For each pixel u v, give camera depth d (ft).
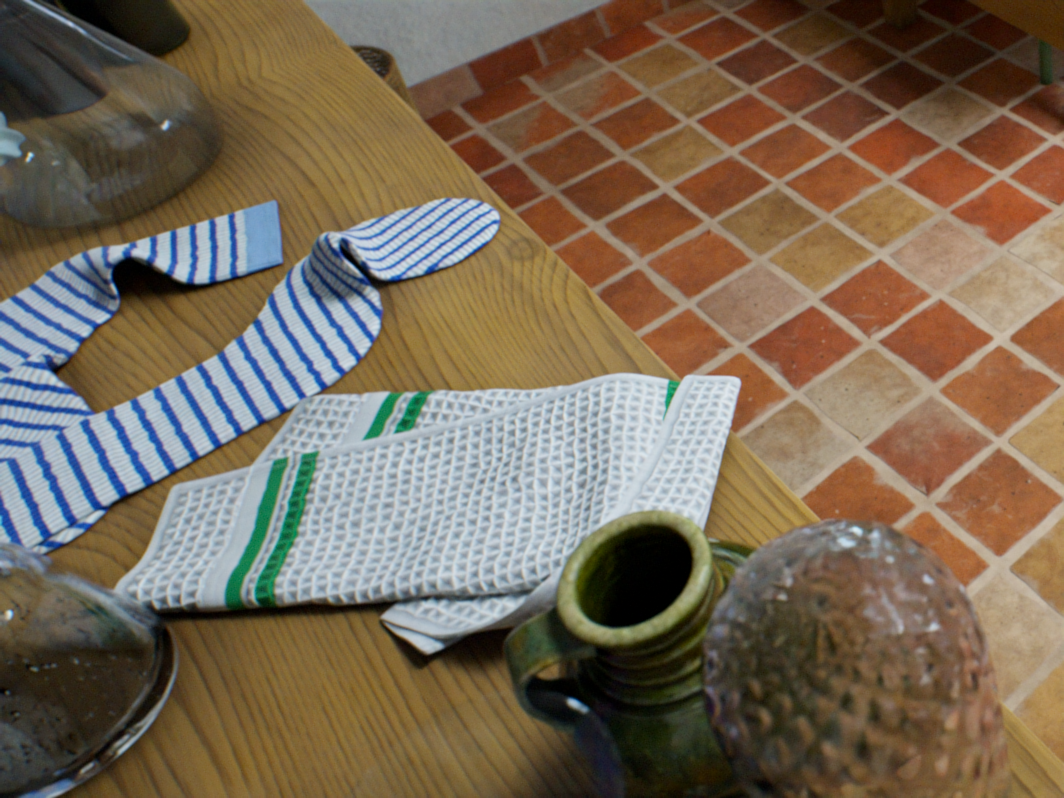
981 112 7.794
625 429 1.988
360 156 2.684
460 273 2.379
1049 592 5.099
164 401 2.119
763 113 7.841
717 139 7.643
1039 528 5.352
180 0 3.241
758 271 6.683
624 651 1.206
